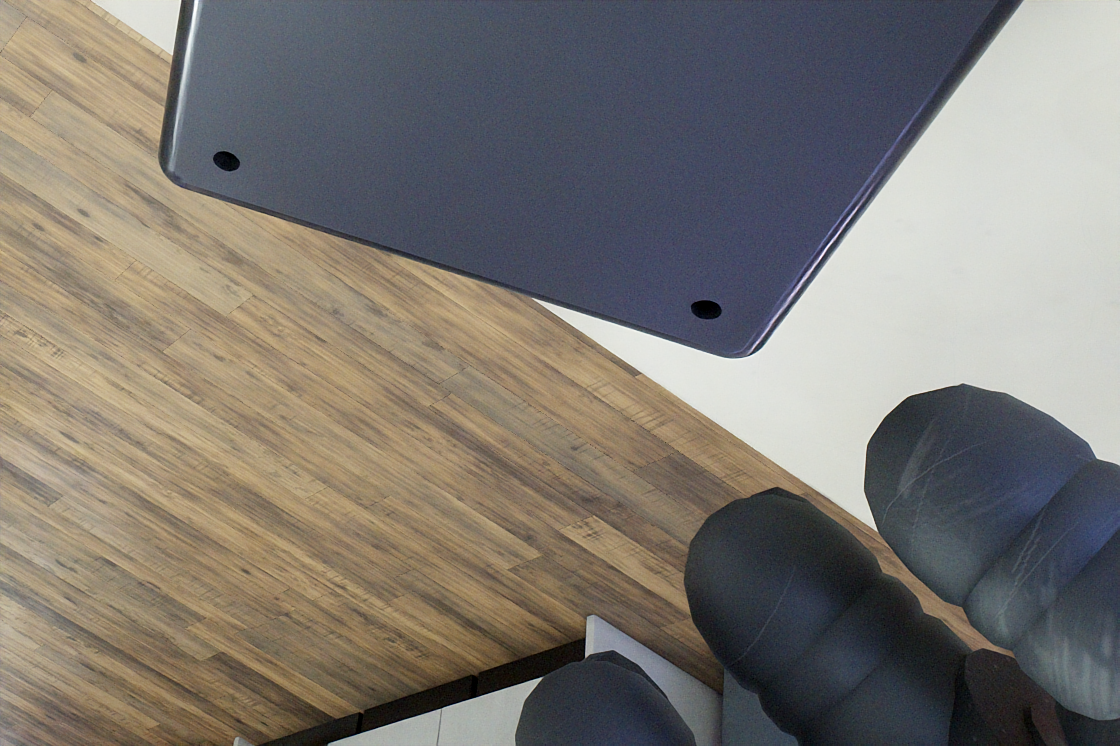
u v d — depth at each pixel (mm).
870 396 277
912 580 1767
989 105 223
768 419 292
